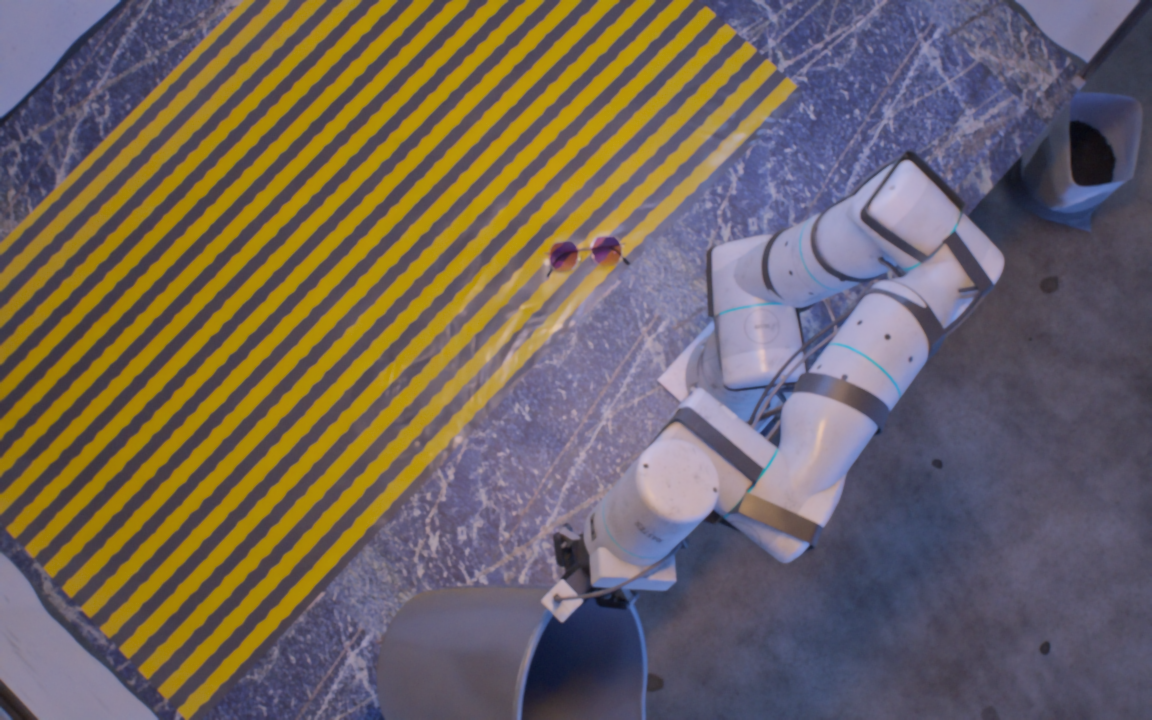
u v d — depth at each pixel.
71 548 2.746
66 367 2.801
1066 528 3.532
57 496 2.762
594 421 2.783
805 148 2.867
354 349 2.805
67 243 2.840
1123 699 3.466
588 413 2.786
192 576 2.738
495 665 2.116
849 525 3.535
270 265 2.832
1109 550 3.523
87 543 2.748
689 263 2.831
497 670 2.111
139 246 2.838
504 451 2.775
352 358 2.803
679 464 1.882
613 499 1.932
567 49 2.899
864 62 2.895
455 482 2.766
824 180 2.857
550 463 2.771
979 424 3.573
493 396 2.790
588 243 2.834
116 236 2.842
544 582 2.736
